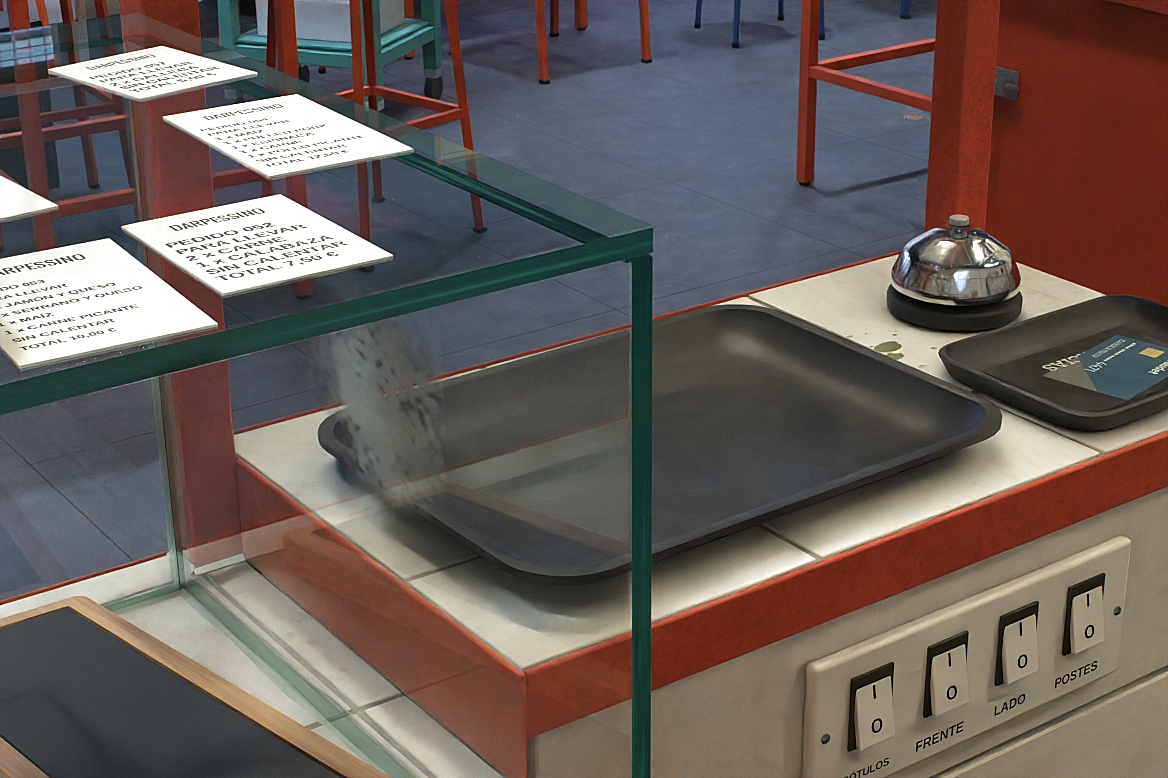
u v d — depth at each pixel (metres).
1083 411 1.070
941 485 1.026
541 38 5.520
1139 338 1.197
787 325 1.180
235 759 0.792
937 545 0.995
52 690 0.888
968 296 1.211
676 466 1.041
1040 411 1.091
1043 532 1.043
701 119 5.214
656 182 4.710
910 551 0.984
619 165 4.840
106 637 0.946
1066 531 1.065
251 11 6.479
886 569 0.978
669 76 5.632
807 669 0.972
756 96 5.422
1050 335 1.199
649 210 4.515
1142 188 2.603
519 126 5.170
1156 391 1.124
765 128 5.129
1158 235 2.598
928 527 0.987
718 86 5.524
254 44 5.149
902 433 1.076
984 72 1.307
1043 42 2.693
